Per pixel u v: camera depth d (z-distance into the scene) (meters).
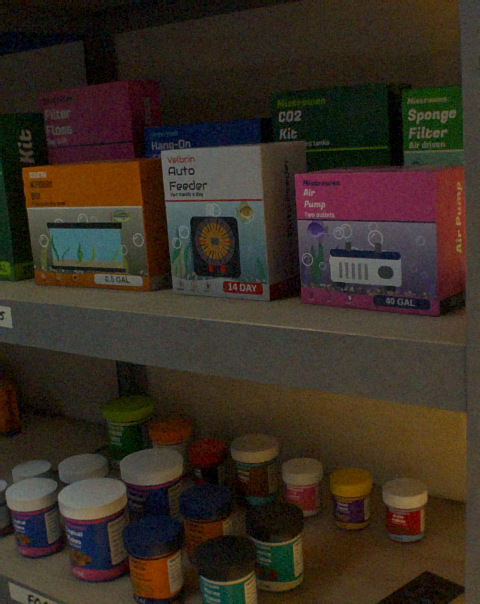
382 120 0.928
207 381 1.455
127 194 0.904
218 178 0.823
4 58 1.595
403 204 0.705
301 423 1.350
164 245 0.934
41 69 1.539
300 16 1.189
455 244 0.720
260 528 0.972
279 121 1.005
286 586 0.989
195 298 0.862
